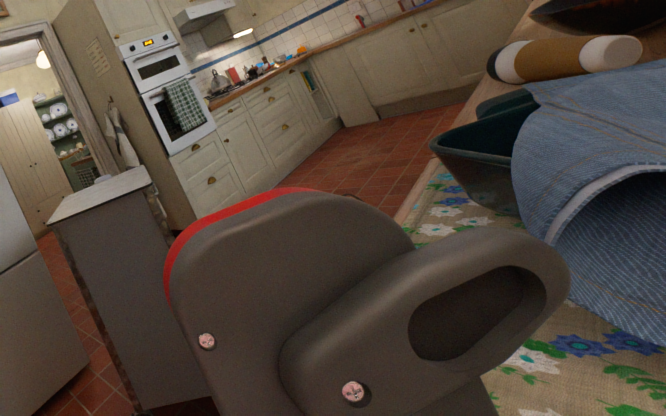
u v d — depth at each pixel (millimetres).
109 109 2457
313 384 108
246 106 2725
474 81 2551
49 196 4856
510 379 163
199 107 2321
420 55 2737
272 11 3805
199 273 128
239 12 3476
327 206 122
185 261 131
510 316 104
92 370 1606
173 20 2983
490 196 252
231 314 127
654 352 150
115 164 2704
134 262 1132
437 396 103
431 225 288
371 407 106
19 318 1515
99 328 1176
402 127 2729
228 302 127
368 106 3141
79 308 2248
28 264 1590
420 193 341
